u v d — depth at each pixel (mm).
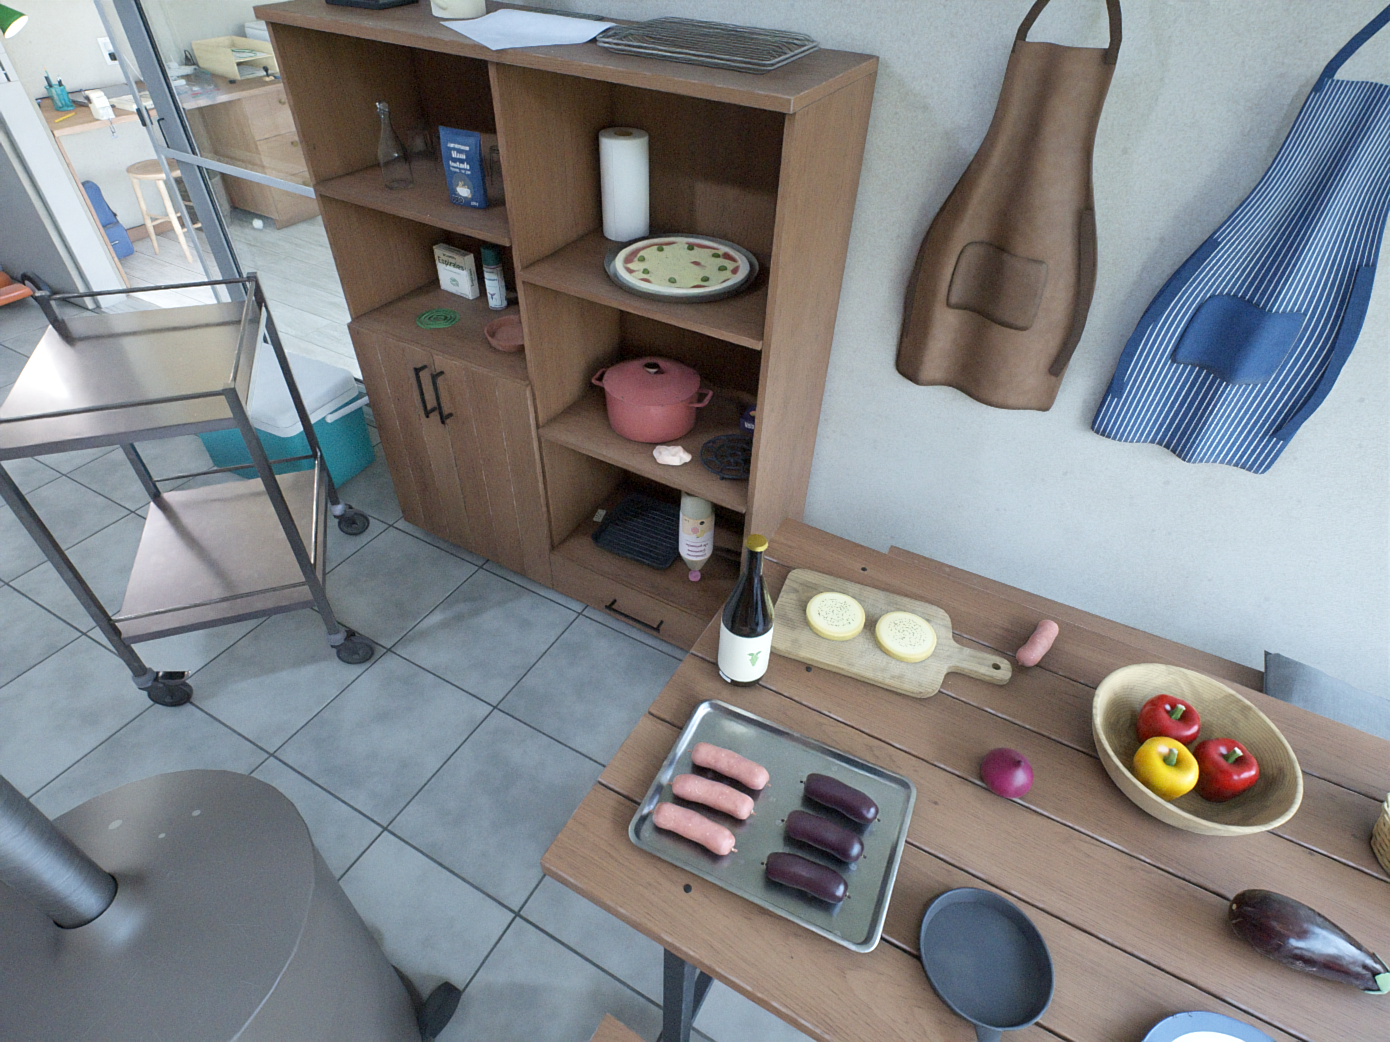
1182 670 1211
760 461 1677
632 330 2121
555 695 2141
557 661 2231
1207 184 1333
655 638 2311
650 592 2113
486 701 2119
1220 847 1098
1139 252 1441
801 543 1550
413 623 2318
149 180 4333
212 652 2206
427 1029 1462
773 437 1701
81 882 836
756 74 1291
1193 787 1142
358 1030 1141
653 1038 1532
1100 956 981
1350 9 1133
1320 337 1350
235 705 2076
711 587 2137
